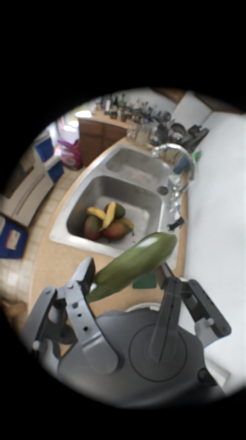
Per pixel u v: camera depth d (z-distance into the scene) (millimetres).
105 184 419
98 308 270
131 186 437
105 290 87
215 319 51
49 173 665
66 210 268
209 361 165
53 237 236
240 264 221
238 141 216
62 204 263
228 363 124
